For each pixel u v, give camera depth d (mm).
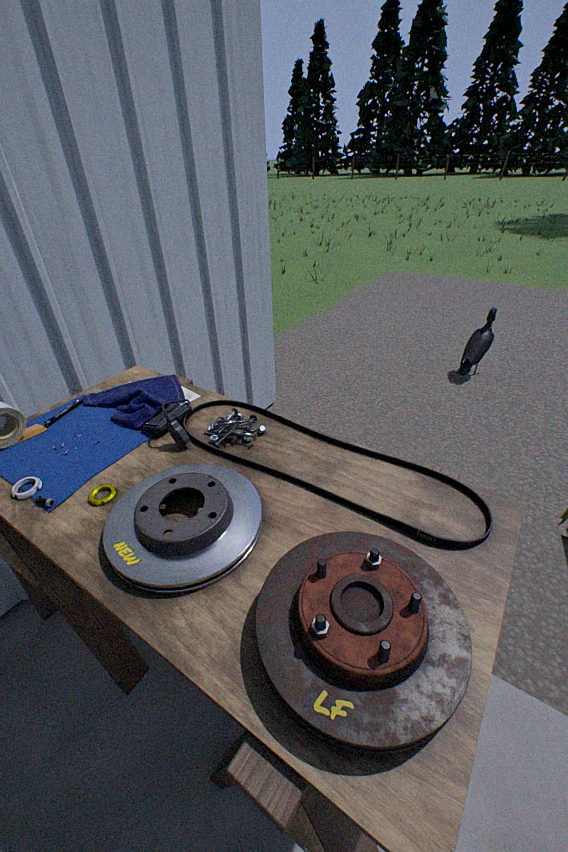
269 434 991
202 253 1595
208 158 1481
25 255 1067
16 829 923
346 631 498
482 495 797
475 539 686
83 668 1217
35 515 781
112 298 1325
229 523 713
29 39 935
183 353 1659
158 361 1581
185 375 1712
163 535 660
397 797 425
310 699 462
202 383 1848
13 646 1278
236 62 1453
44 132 1019
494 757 1014
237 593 631
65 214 1122
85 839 907
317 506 783
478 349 2602
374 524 742
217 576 647
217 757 1028
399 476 850
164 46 1211
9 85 931
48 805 957
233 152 1550
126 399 1093
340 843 561
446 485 824
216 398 1146
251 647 560
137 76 1171
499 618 586
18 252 1053
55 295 1168
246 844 895
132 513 743
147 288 1431
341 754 457
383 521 745
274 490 824
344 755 457
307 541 652
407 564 611
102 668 1216
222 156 1534
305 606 527
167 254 1459
